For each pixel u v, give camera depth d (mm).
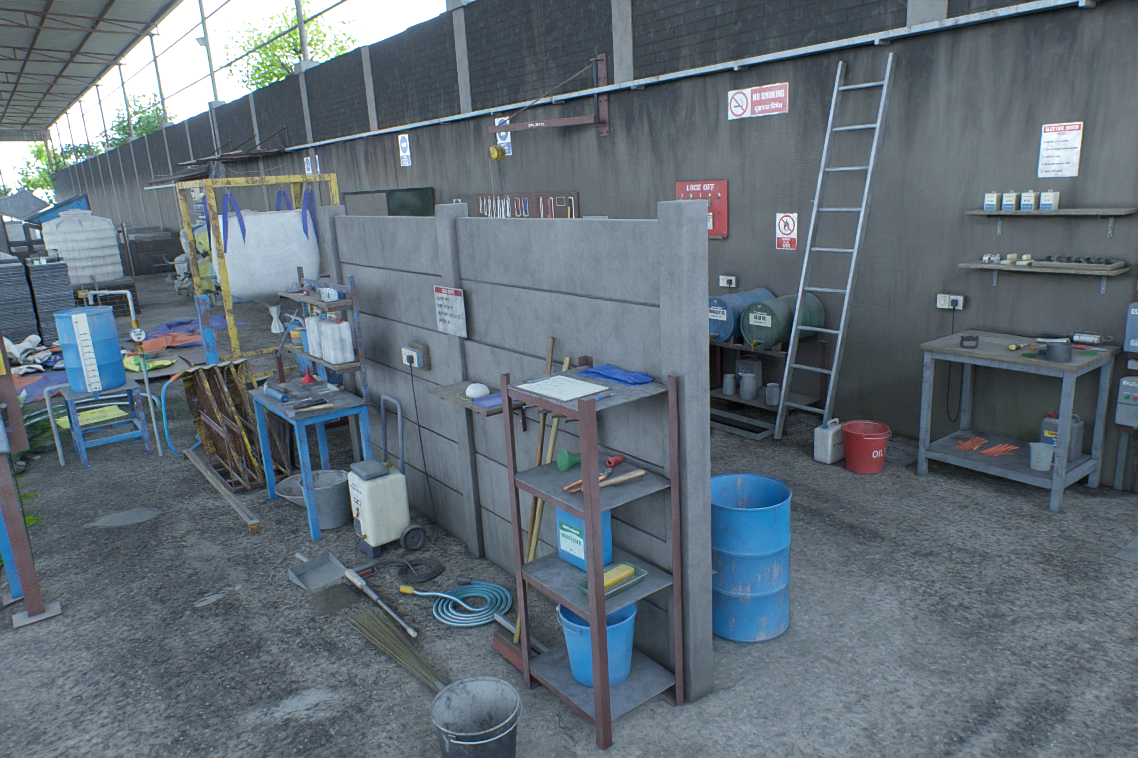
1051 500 4362
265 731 2962
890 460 5228
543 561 3050
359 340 4481
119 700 3199
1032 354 4326
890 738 2741
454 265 3821
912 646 3245
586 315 3093
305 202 7509
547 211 8586
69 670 3426
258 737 2932
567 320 3202
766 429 5982
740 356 6543
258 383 8031
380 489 4194
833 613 3513
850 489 4818
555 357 3323
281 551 4435
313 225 7684
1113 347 4445
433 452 4499
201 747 2898
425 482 4666
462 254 3784
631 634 2938
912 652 3206
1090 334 4546
